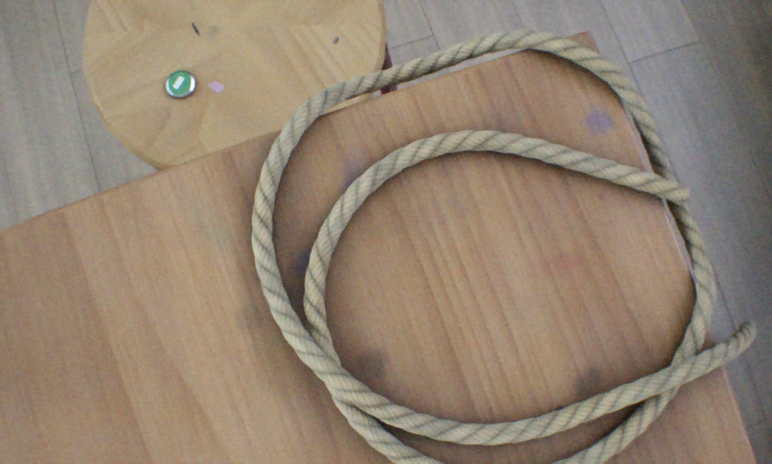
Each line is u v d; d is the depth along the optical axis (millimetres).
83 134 1488
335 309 429
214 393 421
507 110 447
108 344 426
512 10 1526
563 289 430
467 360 423
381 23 820
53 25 1529
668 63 1507
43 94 1503
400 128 446
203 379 422
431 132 445
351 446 416
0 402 420
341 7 823
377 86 465
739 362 1405
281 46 815
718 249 1442
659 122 1486
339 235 428
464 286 430
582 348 424
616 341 424
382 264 433
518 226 436
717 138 1480
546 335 425
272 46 815
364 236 435
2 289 431
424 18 1524
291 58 813
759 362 1405
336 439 417
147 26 821
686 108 1491
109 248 435
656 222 436
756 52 1512
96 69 813
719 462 412
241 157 443
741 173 1468
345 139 445
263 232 424
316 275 420
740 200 1459
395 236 435
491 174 441
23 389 422
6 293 431
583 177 440
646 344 424
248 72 811
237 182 441
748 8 1529
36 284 432
